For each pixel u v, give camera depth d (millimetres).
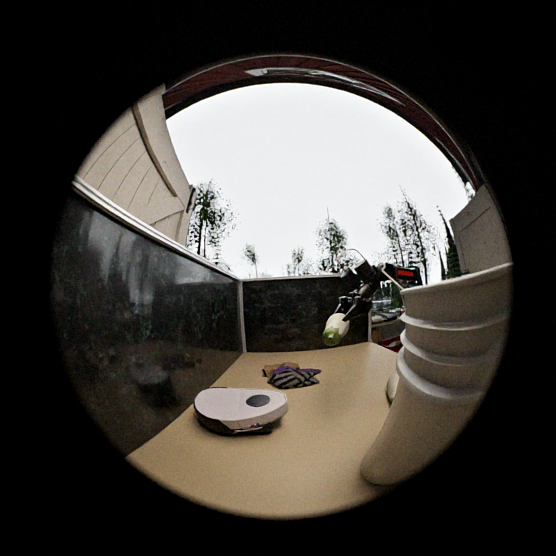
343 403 400
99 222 84
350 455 130
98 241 98
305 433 273
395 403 112
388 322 1669
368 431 204
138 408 117
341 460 121
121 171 107
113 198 142
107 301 144
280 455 180
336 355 952
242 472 94
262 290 1211
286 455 180
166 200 493
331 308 1175
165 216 523
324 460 139
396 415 90
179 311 452
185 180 656
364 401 372
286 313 1186
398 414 86
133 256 239
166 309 381
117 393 73
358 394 432
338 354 965
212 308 722
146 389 194
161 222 524
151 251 313
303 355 1041
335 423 296
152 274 323
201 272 631
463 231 491
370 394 403
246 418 261
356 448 150
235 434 259
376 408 302
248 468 116
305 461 148
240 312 1181
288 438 256
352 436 209
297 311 1184
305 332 1165
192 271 555
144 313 279
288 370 677
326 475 74
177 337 417
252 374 741
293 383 578
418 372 83
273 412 295
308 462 142
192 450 124
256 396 368
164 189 466
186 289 508
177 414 263
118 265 185
